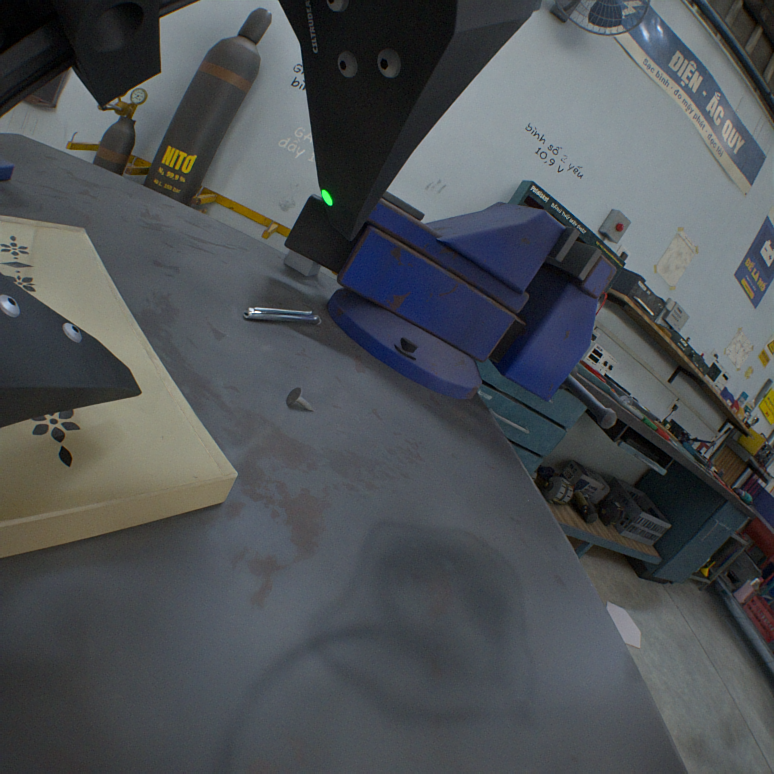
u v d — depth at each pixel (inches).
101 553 3.33
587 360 71.23
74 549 3.17
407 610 4.90
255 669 3.26
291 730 2.90
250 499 5.14
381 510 6.45
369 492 6.69
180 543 3.99
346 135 3.47
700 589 109.60
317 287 15.93
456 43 2.12
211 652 3.18
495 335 13.84
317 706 3.23
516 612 5.89
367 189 3.75
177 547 3.93
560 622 6.18
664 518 91.28
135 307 7.34
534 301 14.61
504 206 14.08
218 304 9.61
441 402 12.38
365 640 4.19
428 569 5.80
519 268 12.26
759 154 63.19
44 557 2.90
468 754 3.37
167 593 3.43
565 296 13.28
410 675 4.04
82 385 2.96
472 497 8.41
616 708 4.80
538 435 59.93
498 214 13.62
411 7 2.04
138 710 2.36
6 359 2.17
